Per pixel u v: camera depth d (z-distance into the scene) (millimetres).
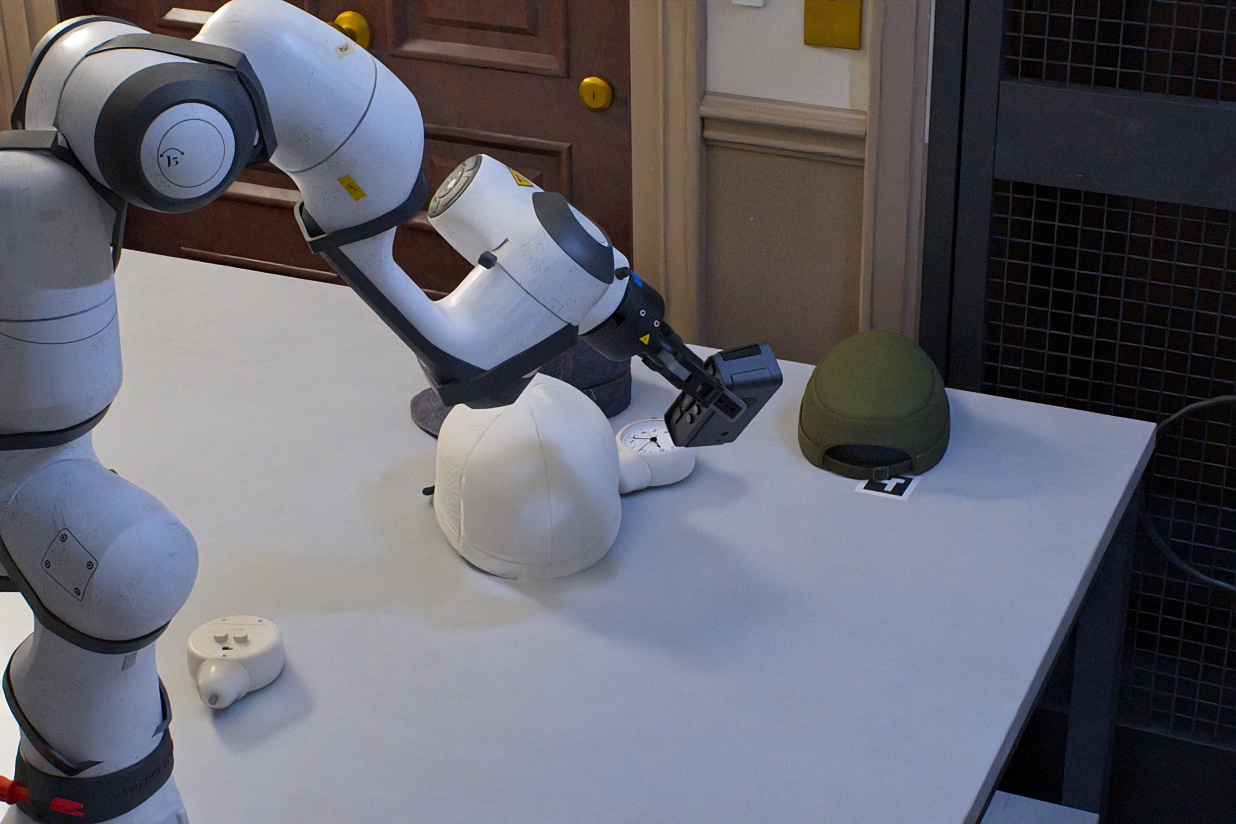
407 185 1678
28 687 1686
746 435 2511
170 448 2505
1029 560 2254
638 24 2688
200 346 2748
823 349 2780
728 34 2651
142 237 3250
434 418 2529
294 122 1601
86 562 1578
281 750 1980
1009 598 2190
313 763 1962
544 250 1784
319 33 1607
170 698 2057
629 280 1947
